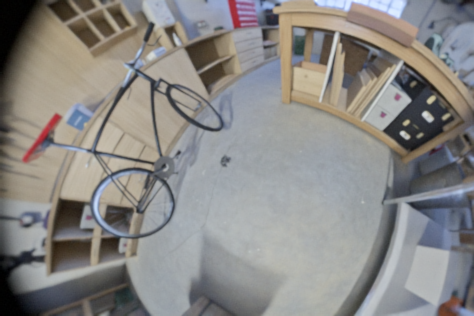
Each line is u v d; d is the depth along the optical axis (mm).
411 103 357
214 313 234
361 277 419
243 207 658
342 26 206
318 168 753
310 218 632
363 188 691
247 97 1098
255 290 422
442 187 270
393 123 606
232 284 427
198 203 652
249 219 630
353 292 369
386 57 320
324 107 898
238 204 664
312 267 501
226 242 561
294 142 832
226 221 618
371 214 612
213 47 760
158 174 422
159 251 417
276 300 389
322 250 547
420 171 723
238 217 632
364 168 751
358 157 787
